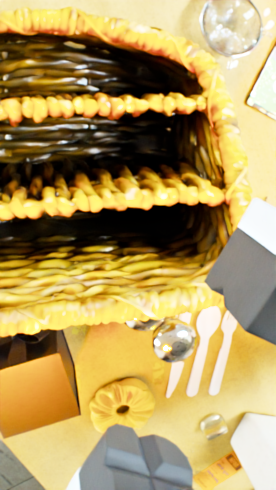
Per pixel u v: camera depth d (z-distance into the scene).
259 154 0.585
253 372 0.728
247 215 0.059
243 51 0.501
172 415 0.725
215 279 0.059
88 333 0.632
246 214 0.059
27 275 0.383
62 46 0.472
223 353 0.685
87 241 0.454
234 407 0.749
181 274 0.389
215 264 0.061
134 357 0.665
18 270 0.389
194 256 0.423
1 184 0.441
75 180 0.421
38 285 0.365
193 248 0.436
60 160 0.518
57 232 0.491
